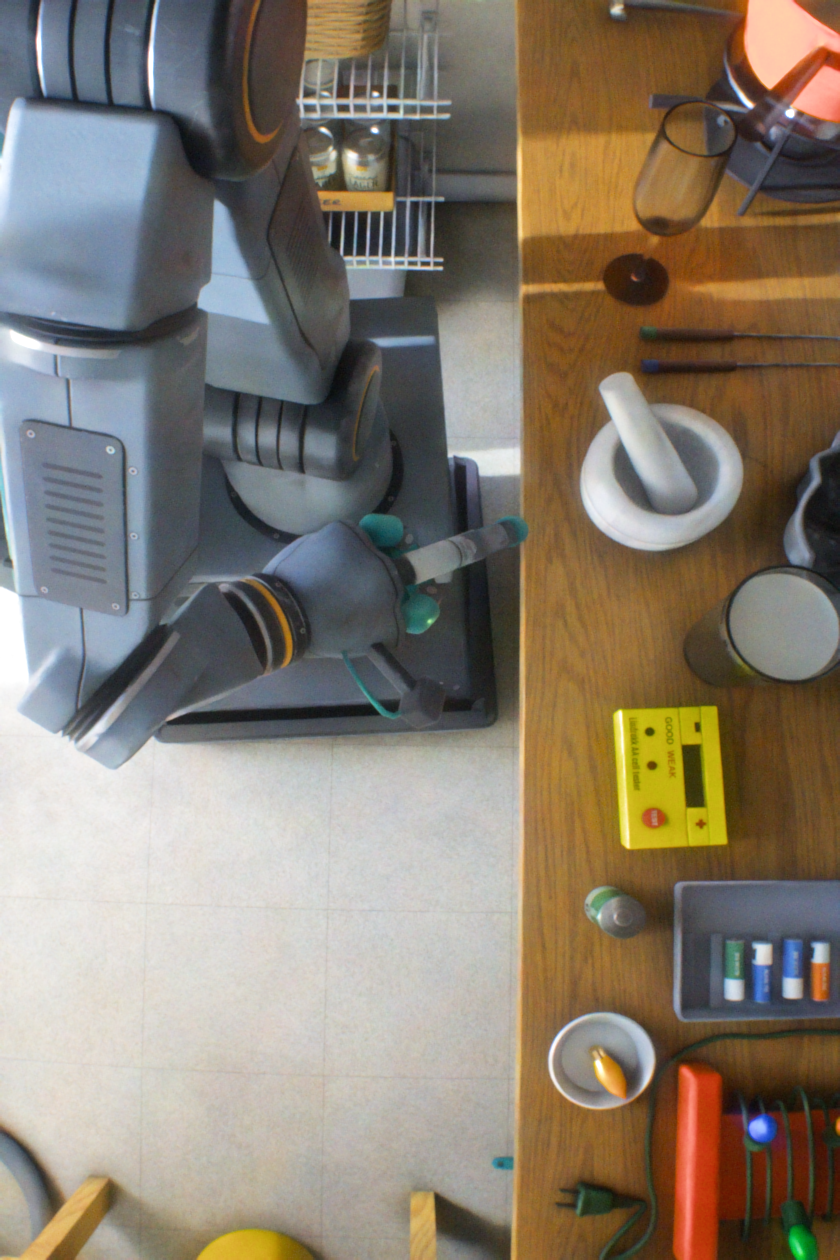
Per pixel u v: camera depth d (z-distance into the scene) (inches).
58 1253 49.35
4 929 62.31
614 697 29.97
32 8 11.08
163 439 14.50
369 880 63.14
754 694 30.00
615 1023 27.84
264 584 20.35
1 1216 58.71
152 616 16.41
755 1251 26.85
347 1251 58.62
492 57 56.75
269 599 20.07
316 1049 61.09
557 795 29.41
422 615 22.09
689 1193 25.77
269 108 12.95
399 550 22.74
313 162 51.28
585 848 29.12
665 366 31.54
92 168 12.05
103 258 12.39
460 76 58.61
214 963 62.06
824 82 26.37
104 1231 58.66
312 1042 61.18
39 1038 61.01
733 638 25.19
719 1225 27.01
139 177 12.04
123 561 15.62
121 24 11.07
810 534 30.55
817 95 27.03
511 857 63.46
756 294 32.55
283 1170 59.60
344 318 24.70
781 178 32.24
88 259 12.41
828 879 28.96
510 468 68.36
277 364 21.90
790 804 29.38
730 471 27.80
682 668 30.14
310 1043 61.16
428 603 22.33
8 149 12.08
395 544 22.43
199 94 11.55
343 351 26.28
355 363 26.06
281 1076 60.75
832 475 30.67
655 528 27.59
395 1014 61.55
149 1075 60.66
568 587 30.59
